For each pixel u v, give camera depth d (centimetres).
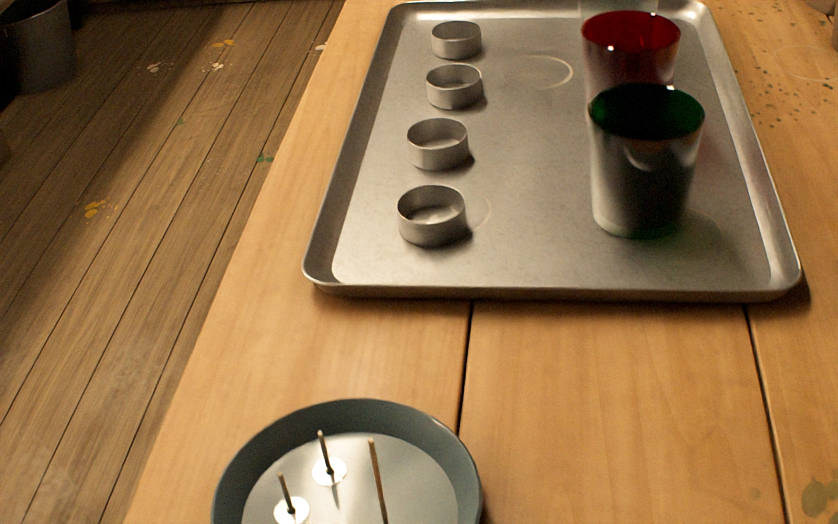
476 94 60.6
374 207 52.6
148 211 209.1
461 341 43.9
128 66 274.2
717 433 37.8
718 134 55.4
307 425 39.3
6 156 235.7
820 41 65.5
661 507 35.2
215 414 41.7
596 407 39.8
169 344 172.5
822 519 33.6
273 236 52.1
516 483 37.0
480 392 41.2
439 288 44.9
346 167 55.4
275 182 56.5
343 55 69.6
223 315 47.1
